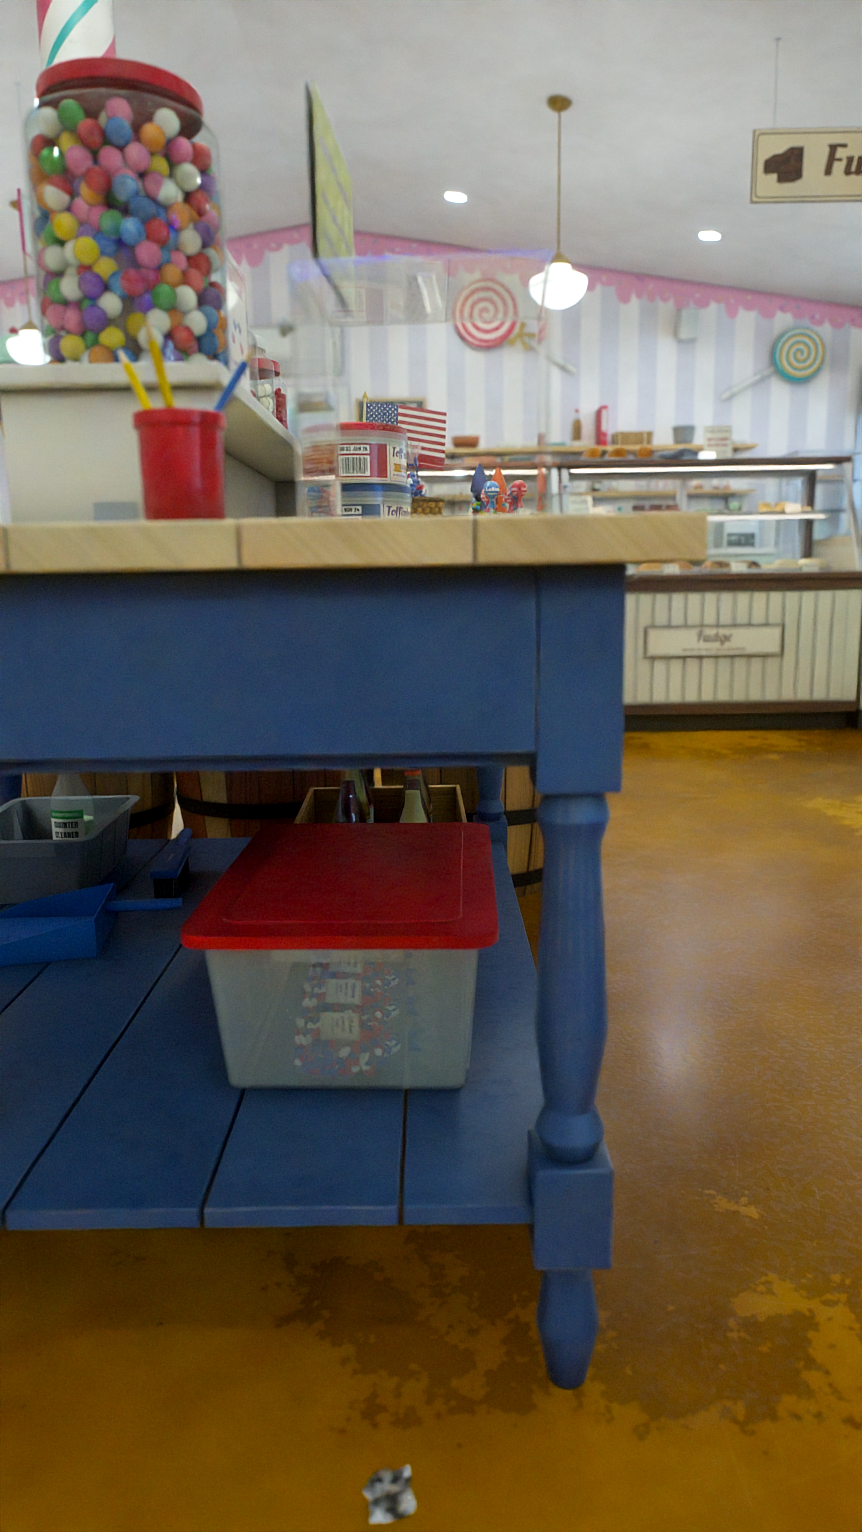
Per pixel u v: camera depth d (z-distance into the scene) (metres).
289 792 2.229
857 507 7.859
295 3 4.519
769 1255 1.102
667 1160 1.282
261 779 2.211
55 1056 1.171
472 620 0.774
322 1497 0.822
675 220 6.411
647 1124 1.367
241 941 1.015
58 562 0.719
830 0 3.947
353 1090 1.083
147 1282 1.076
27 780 2.212
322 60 5.002
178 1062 1.152
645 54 4.525
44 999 1.331
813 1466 0.843
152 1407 0.914
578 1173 0.865
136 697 0.786
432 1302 1.040
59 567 0.720
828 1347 0.971
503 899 1.706
